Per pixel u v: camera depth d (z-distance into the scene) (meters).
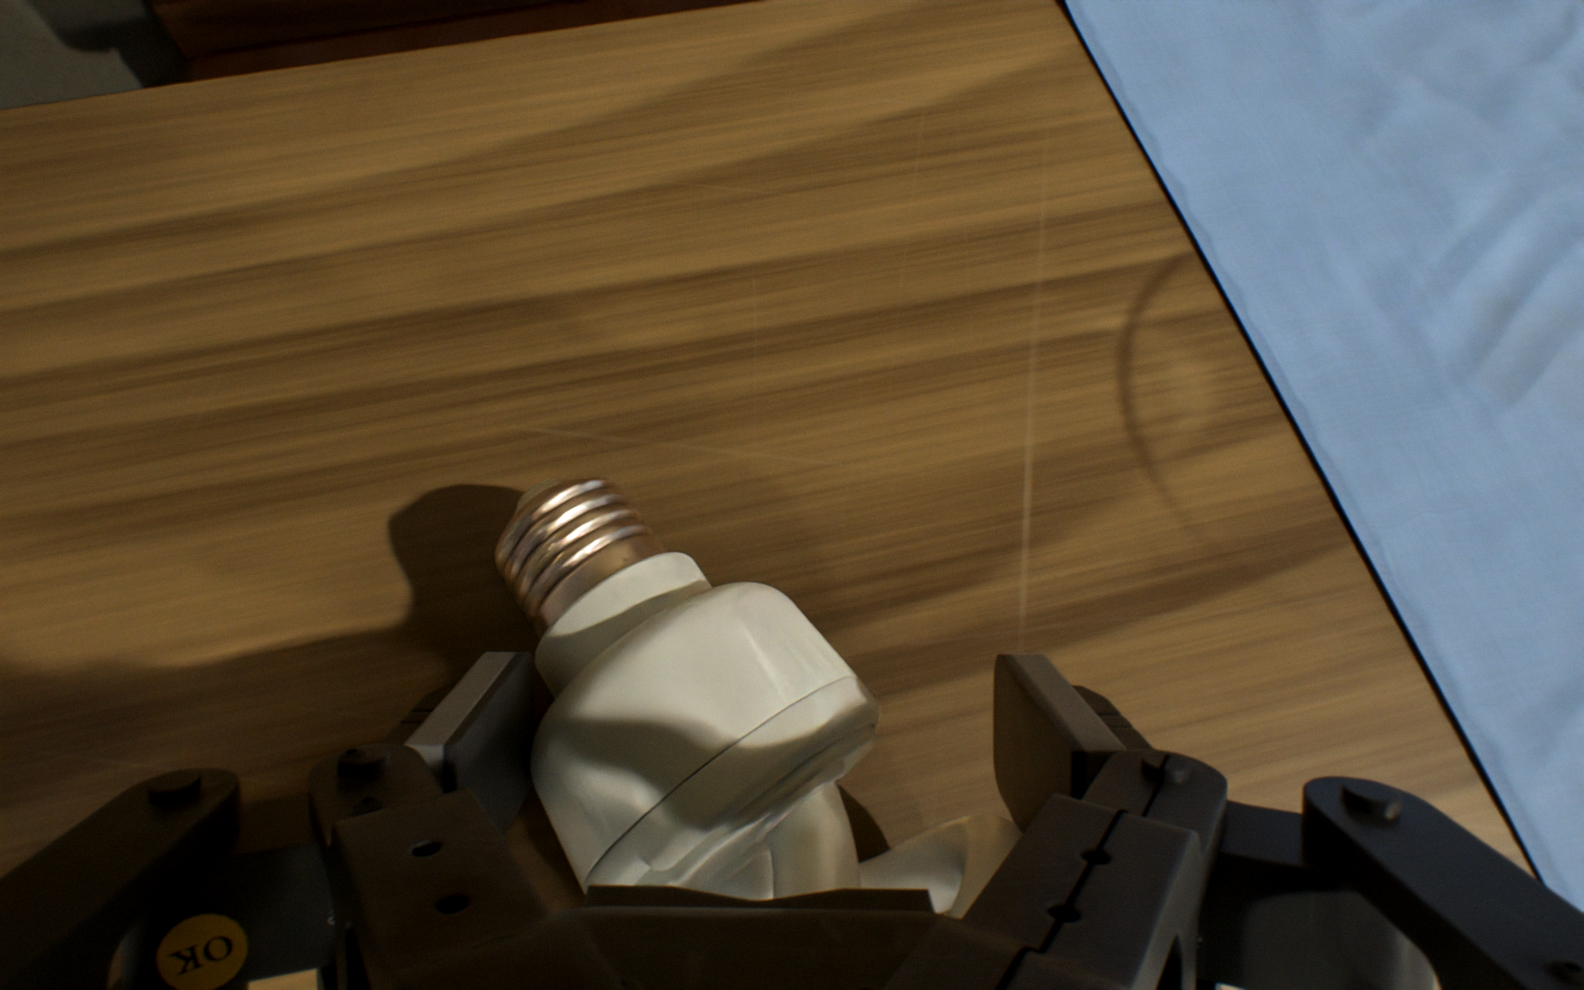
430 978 0.059
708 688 0.128
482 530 0.191
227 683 0.177
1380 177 0.236
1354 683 0.180
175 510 0.192
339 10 0.629
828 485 0.197
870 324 0.215
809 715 0.129
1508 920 0.075
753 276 0.221
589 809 0.128
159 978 0.095
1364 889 0.086
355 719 0.174
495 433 0.201
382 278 0.219
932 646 0.182
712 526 0.192
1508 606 0.186
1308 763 0.173
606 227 0.227
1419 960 0.090
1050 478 0.198
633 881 0.125
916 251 0.225
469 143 0.238
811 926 0.077
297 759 0.171
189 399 0.204
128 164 0.233
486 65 0.251
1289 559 0.191
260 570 0.187
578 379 0.208
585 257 0.223
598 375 0.208
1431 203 0.233
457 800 0.087
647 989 0.070
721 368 0.209
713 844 0.122
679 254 0.223
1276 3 0.265
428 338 0.212
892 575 0.188
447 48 0.253
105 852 0.088
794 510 0.194
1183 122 0.244
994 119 0.245
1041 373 0.210
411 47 0.626
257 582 0.186
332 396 0.205
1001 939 0.063
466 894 0.072
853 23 0.260
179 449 0.198
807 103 0.246
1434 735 0.176
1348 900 0.091
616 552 0.153
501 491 0.195
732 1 0.651
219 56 0.620
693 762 0.123
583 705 0.131
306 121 0.241
